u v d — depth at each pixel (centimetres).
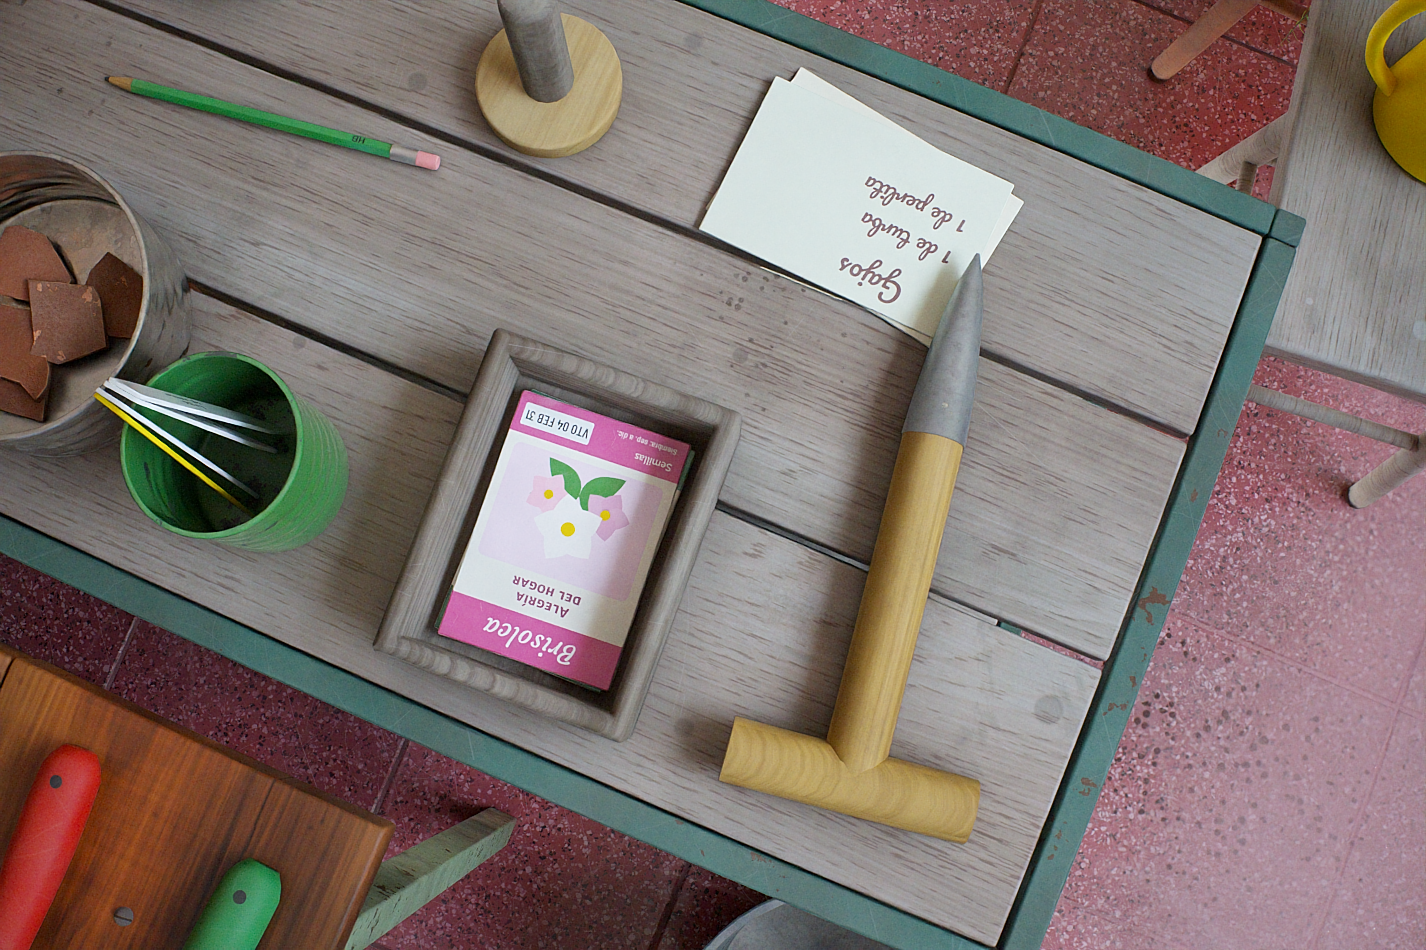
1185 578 142.9
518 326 67.1
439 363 66.8
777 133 67.9
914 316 66.5
